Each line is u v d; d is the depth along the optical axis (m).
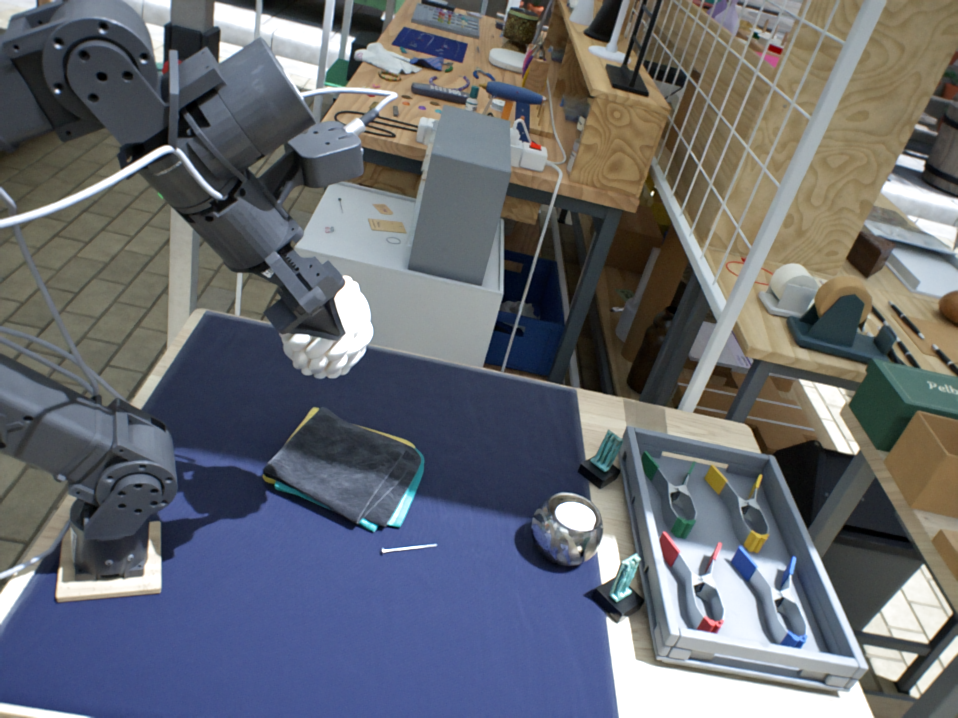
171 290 1.161
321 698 0.650
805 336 1.308
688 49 2.019
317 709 0.641
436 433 0.975
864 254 1.694
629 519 0.930
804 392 2.440
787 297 1.381
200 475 0.823
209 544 0.753
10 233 2.433
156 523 0.747
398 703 0.663
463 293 1.443
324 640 0.696
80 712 0.594
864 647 1.848
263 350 1.031
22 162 2.839
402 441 0.943
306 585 0.740
